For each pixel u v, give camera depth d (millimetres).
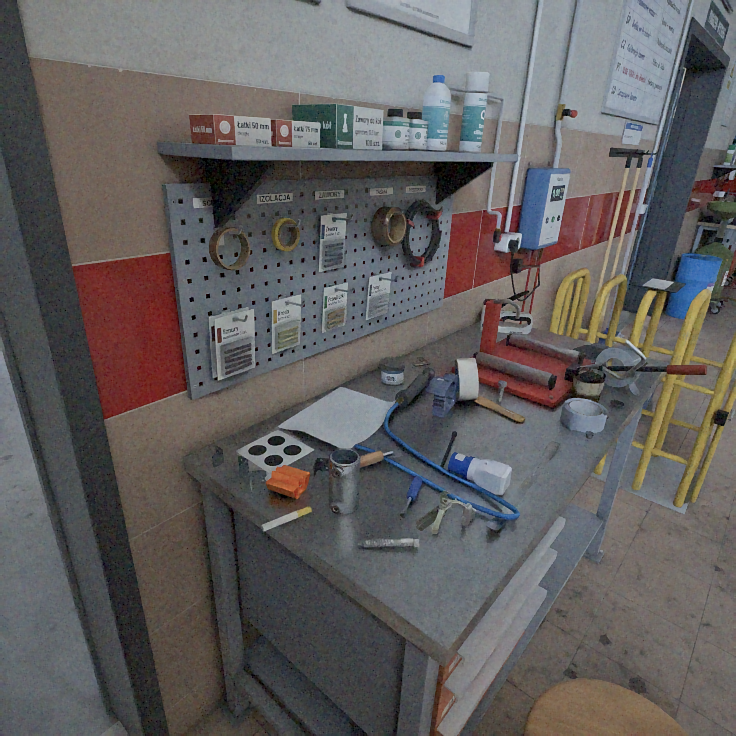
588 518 2010
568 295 2586
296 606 1109
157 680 1252
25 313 866
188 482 1152
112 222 857
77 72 756
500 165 1830
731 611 1876
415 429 1267
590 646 1720
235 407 1194
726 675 1643
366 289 1420
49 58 725
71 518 1092
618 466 1907
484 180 1774
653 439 2388
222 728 1436
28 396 1025
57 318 828
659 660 1682
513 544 911
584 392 1403
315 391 1403
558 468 1135
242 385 1190
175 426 1079
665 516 2357
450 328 1905
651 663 1671
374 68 1221
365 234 1370
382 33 1207
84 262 842
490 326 1654
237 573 1377
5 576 1893
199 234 973
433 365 1642
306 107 1003
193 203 944
